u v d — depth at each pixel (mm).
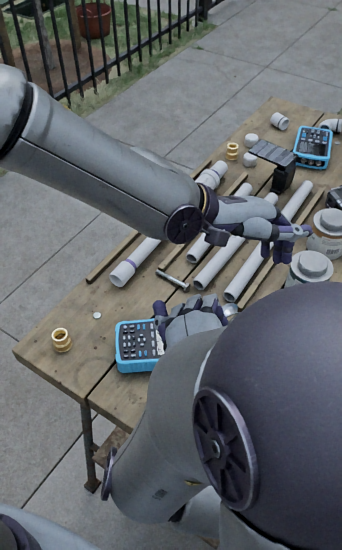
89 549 558
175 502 325
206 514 380
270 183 1095
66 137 373
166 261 921
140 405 736
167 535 1287
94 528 1301
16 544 518
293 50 3268
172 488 292
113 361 790
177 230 473
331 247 907
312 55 3214
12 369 1638
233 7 3812
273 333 148
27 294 1858
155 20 3651
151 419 240
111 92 2929
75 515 1324
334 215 897
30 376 1619
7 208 2201
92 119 2704
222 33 3472
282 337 145
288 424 133
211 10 3774
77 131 382
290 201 1016
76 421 1509
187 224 471
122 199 427
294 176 1111
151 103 2812
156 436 251
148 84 2968
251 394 142
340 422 127
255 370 144
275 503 137
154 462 277
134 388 756
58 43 2480
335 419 128
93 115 2733
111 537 1286
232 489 149
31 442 1466
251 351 149
